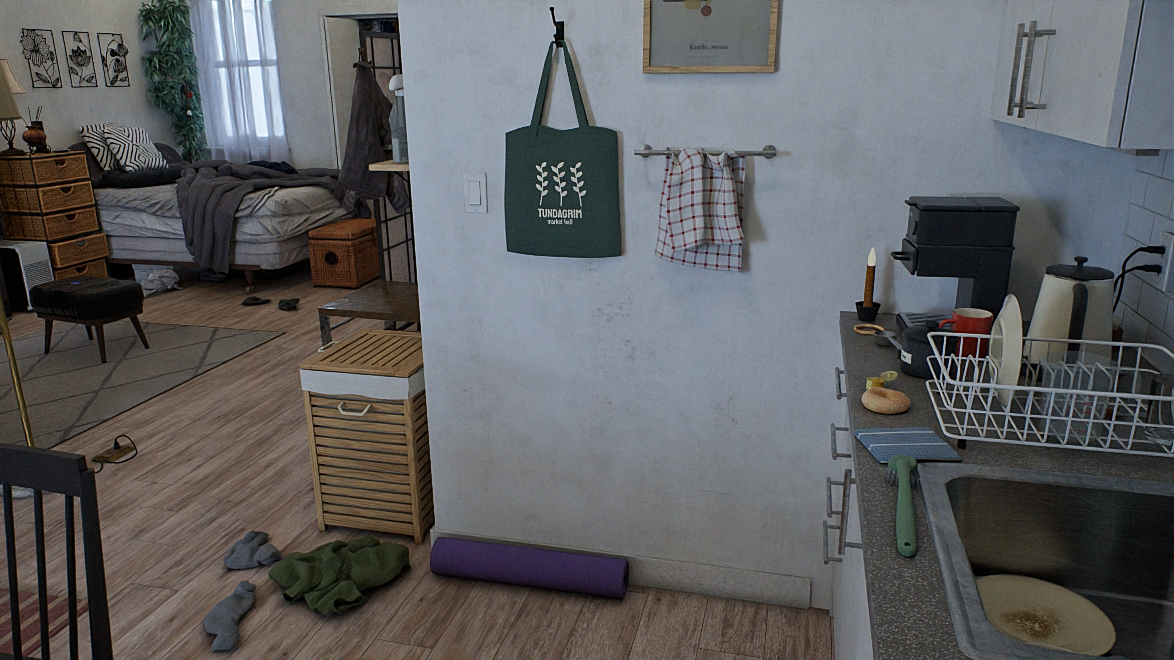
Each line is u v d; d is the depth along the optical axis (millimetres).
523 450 2583
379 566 2611
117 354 4879
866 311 2095
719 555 2511
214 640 2335
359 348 2930
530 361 2491
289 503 3138
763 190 2177
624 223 2298
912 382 1694
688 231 2153
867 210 2125
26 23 6153
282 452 3570
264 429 3809
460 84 2306
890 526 1158
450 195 2407
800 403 2313
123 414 4008
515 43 2235
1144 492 1240
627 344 2396
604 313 2387
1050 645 1076
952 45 1971
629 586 2595
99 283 4850
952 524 1156
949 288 2127
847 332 2026
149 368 4630
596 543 2610
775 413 2340
